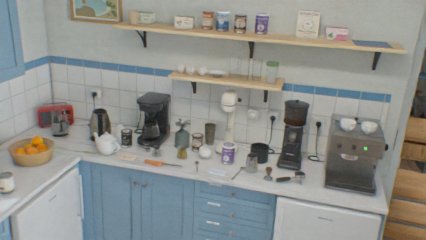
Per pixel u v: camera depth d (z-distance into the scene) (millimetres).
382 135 2521
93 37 3255
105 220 3077
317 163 2936
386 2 2637
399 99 2805
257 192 2658
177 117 3280
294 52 2884
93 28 3230
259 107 3073
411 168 4972
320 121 2943
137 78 3261
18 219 2331
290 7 2795
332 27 2684
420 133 3347
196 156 2951
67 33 3304
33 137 2851
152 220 2964
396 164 3089
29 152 2764
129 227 3039
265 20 2754
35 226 2485
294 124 2789
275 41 2635
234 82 2810
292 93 2973
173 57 3133
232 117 3026
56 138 3140
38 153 2689
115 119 3438
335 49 2807
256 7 2853
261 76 2985
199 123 3246
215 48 3023
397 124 2862
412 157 3319
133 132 3304
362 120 2732
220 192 2740
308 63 2883
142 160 2860
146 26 2894
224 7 2910
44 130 3270
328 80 2885
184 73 2972
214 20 2958
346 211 2489
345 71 2836
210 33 2750
